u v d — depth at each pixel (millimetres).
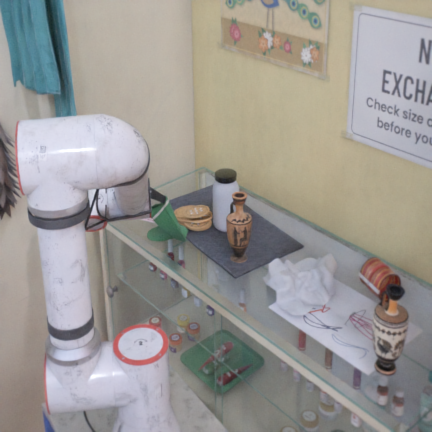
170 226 1859
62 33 1733
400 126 1630
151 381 1334
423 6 1509
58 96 1908
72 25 1910
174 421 1424
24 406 2163
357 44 1673
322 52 1769
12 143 1887
